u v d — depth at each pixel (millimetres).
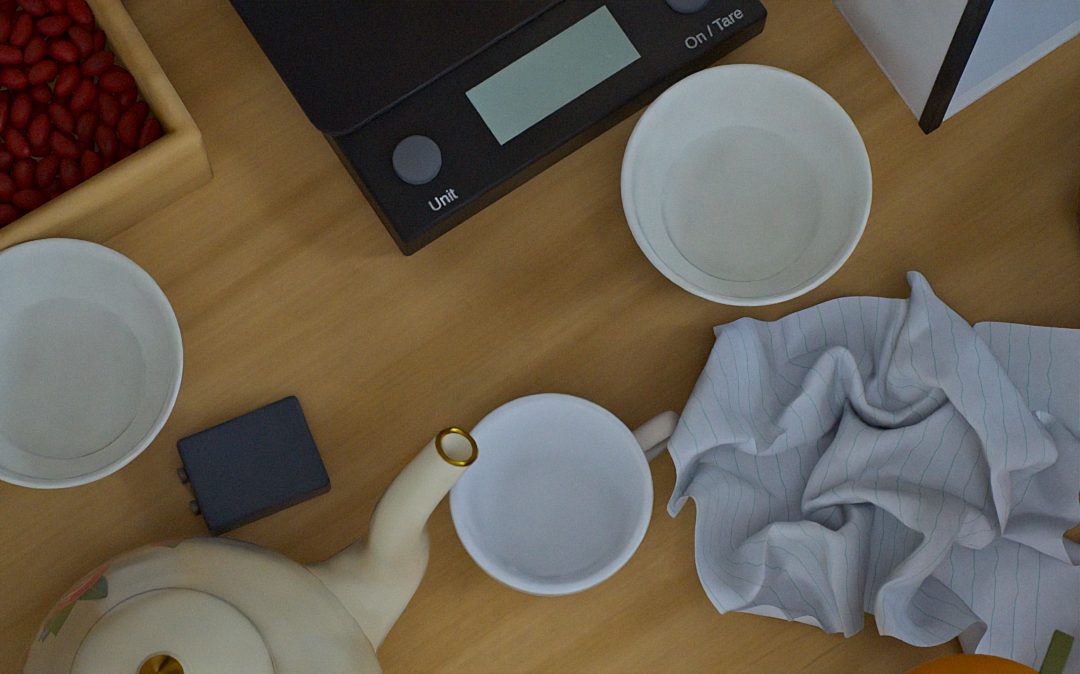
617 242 1108
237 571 983
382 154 1090
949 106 1117
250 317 1100
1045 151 1117
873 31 1107
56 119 1100
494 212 1110
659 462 1086
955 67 1048
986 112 1121
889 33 1092
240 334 1098
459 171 1088
